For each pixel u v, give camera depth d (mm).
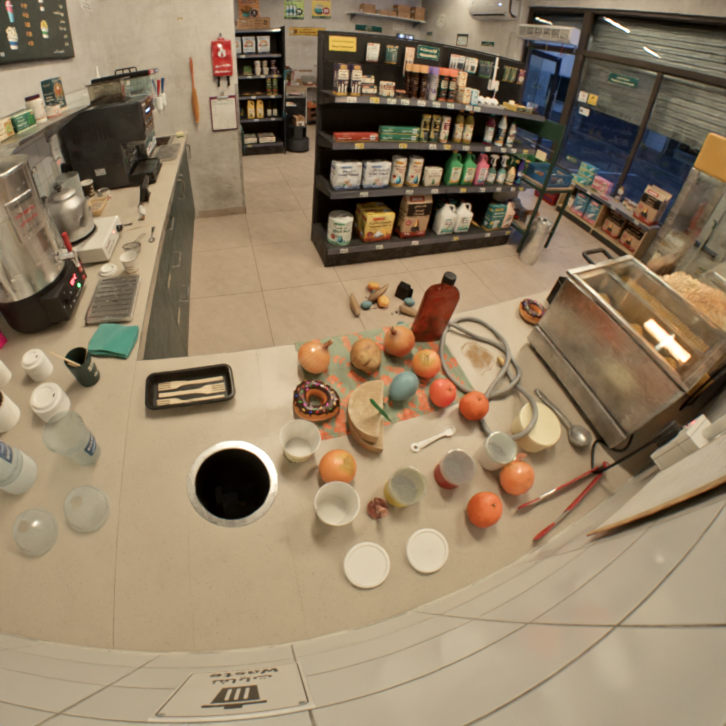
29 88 1174
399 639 206
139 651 266
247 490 972
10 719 70
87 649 254
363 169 2142
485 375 654
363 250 2401
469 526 396
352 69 1721
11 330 828
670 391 303
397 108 2172
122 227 1224
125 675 179
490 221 2467
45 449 543
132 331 811
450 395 578
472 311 832
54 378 698
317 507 466
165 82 2419
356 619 307
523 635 112
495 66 1968
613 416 421
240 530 442
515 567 295
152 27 2129
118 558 388
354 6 5429
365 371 680
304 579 369
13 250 670
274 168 4353
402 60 1952
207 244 2831
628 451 402
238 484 988
